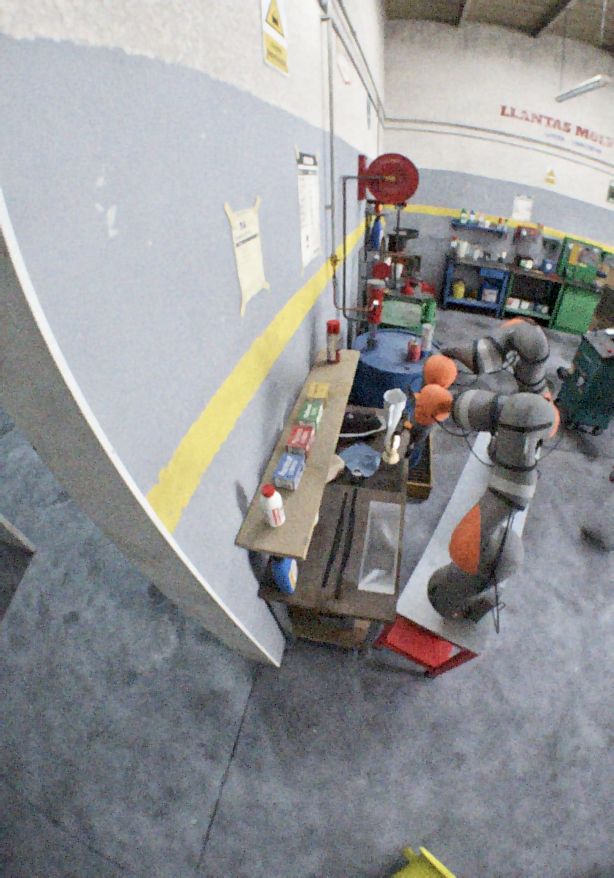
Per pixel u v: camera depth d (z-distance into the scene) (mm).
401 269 3568
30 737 1105
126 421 425
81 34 135
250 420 886
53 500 2451
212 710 1430
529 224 4105
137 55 215
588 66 1943
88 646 1615
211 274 571
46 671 1443
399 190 2042
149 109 286
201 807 1032
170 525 565
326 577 1147
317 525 1318
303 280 1164
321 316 1548
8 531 1854
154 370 469
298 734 1355
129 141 285
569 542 2059
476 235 4502
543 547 2057
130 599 1876
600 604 1687
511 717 1312
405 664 1607
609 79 1199
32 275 235
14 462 2804
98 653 1593
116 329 375
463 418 993
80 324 315
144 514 498
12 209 185
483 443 1765
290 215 906
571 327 4573
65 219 250
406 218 4603
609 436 2855
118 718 1328
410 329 2269
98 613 1783
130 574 2006
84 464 434
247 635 1056
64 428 378
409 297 3109
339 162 1405
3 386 348
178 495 583
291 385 1224
